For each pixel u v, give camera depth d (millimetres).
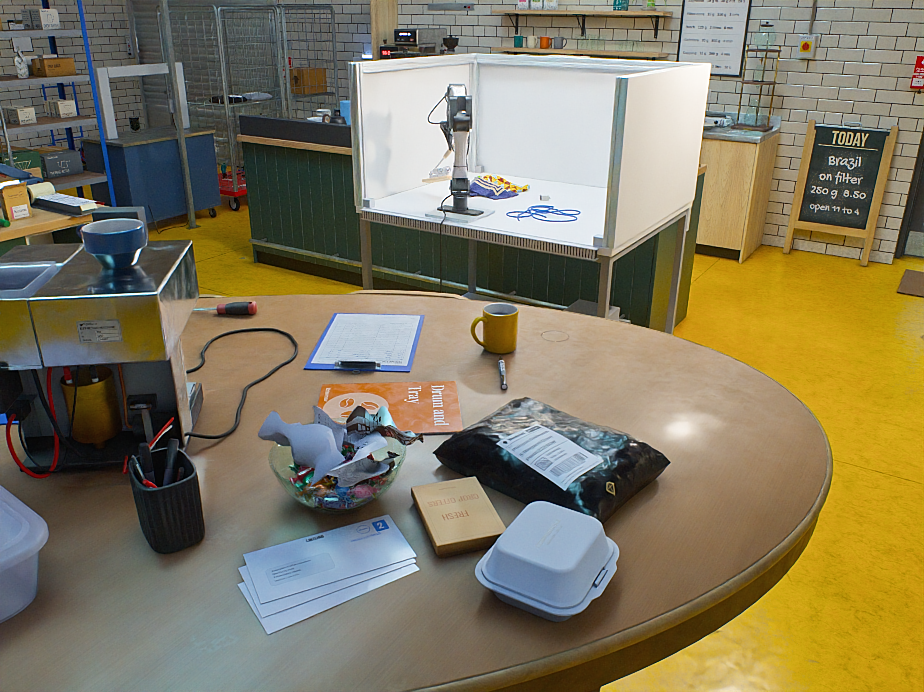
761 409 1505
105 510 1187
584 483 1157
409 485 1257
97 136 6224
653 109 2858
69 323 1107
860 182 5573
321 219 5139
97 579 1043
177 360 1295
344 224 5043
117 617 978
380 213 3318
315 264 5335
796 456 1346
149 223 6666
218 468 1299
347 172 4881
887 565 2598
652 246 3949
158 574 1054
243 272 5442
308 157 5016
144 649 929
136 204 6117
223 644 938
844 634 2308
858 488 3022
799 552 1210
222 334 1817
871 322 4651
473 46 6983
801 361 4122
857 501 2941
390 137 3520
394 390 1559
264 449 1356
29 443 1292
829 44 5467
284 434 1155
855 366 4068
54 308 1095
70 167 5921
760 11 5634
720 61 5890
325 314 1956
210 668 904
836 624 2346
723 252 5824
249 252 5888
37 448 1310
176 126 6202
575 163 3842
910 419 3539
